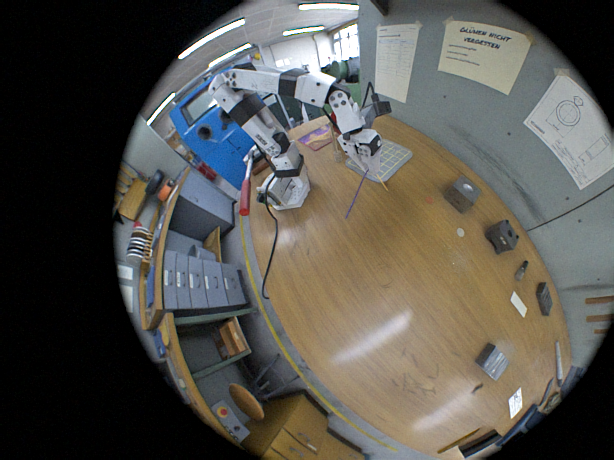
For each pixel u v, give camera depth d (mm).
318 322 167
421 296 185
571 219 95
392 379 126
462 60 118
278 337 761
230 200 1219
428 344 151
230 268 813
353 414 452
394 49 193
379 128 382
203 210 708
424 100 286
